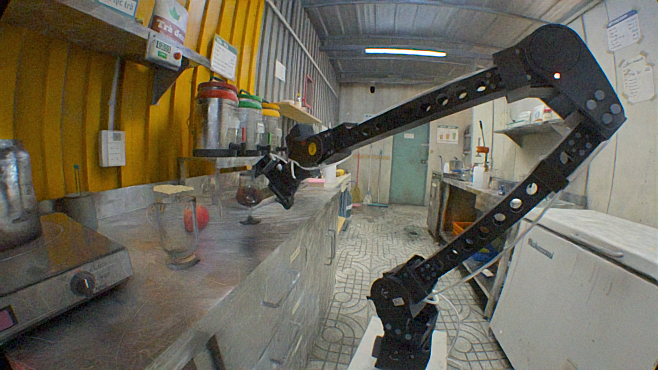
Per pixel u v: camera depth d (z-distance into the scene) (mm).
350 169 4887
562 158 1133
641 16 388
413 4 1846
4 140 128
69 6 198
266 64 1553
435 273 279
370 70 4006
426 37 2509
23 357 73
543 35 142
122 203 557
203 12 824
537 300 680
